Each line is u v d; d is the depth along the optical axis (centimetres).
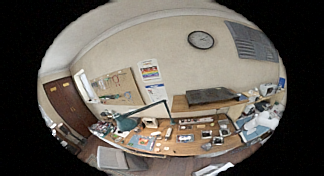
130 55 69.1
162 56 65.1
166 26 48.7
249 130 20.1
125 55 69.9
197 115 89.3
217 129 57.0
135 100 91.9
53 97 55.1
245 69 51.3
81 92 127.0
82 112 126.1
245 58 44.9
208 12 25.7
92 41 58.6
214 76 64.2
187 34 50.2
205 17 33.3
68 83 100.8
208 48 50.5
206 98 50.0
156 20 45.5
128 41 61.7
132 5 16.9
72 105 103.6
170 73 71.4
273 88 26.8
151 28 51.7
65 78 91.5
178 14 37.1
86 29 27.6
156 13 36.5
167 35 54.0
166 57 65.0
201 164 38.3
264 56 29.7
